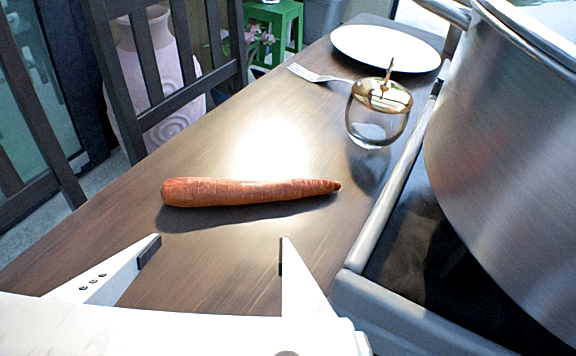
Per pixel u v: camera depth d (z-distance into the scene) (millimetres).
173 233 286
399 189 233
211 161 355
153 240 184
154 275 256
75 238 273
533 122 113
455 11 163
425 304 190
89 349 63
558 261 113
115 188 318
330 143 390
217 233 289
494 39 130
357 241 199
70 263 255
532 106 112
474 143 147
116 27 1198
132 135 652
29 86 455
